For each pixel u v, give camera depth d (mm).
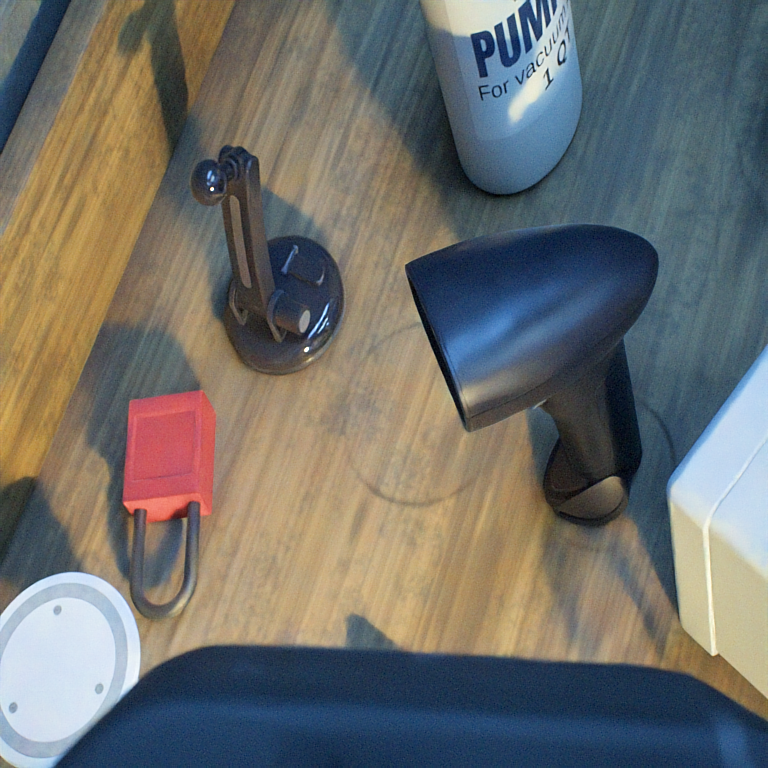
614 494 694
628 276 595
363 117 826
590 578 698
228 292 786
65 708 602
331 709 78
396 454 744
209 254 814
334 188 812
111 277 811
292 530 741
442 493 730
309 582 728
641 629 683
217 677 85
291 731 78
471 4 678
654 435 717
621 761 78
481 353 575
